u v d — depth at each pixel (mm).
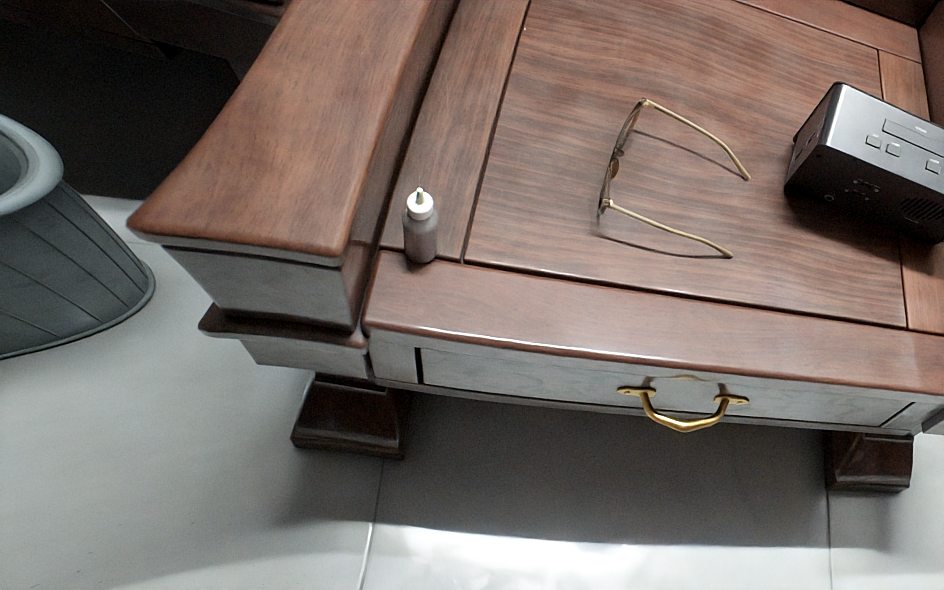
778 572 1013
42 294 718
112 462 743
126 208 847
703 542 986
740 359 711
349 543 774
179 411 770
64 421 750
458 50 726
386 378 669
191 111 923
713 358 699
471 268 630
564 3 824
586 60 800
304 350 584
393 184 635
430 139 666
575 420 984
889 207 843
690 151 807
